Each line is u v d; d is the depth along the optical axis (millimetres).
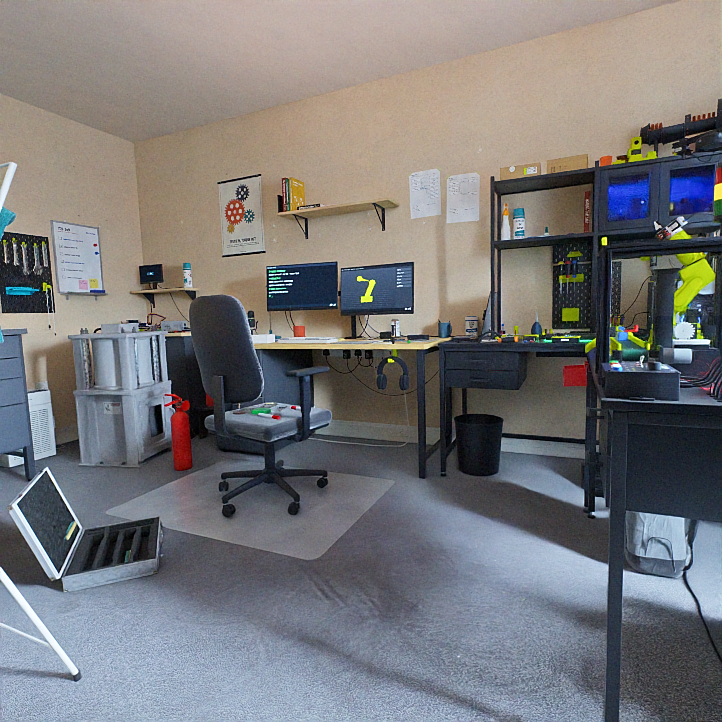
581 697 1105
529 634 1323
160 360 3218
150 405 3066
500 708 1081
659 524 1552
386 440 3367
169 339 3549
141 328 3826
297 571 1685
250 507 2262
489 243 2937
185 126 3795
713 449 976
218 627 1394
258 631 1371
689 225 2251
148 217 4134
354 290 3079
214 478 2685
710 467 982
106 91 3175
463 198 2974
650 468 1029
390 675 1190
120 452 3020
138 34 2552
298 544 1883
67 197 3585
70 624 1430
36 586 1641
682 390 946
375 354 3215
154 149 4020
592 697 1104
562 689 1129
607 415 1065
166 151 3966
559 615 1400
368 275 3021
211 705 1115
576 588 1532
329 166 3344
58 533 1758
